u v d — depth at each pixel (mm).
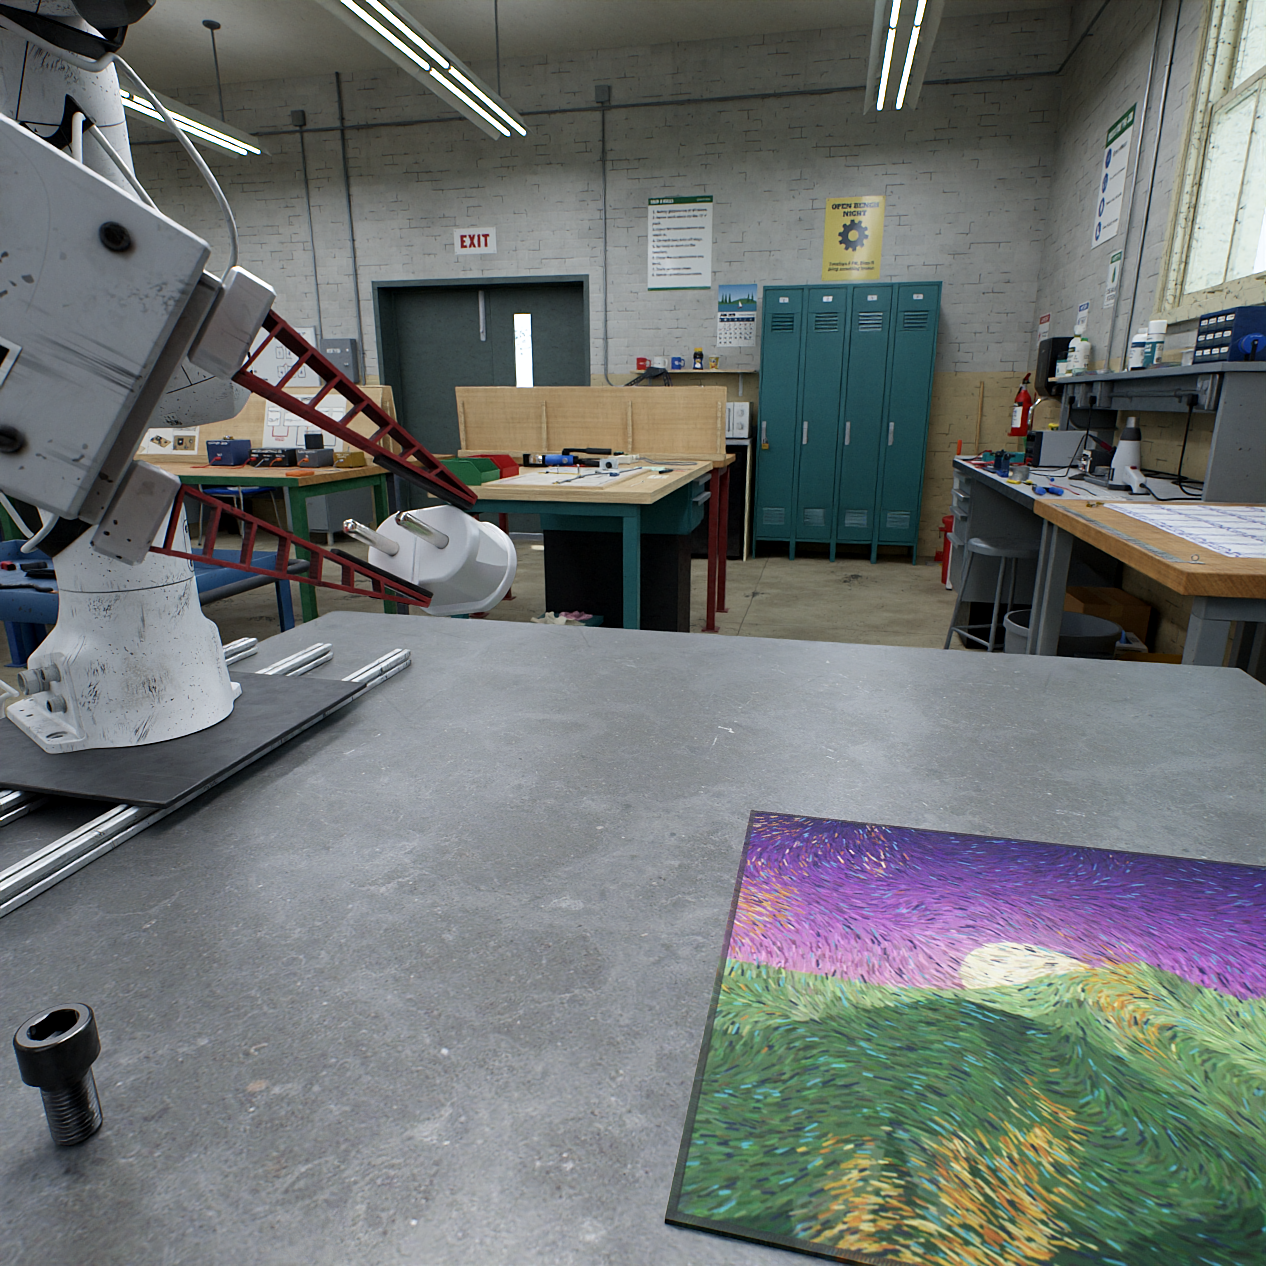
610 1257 328
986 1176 359
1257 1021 449
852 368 5878
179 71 6516
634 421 4201
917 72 4643
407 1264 325
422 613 4755
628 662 1072
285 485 3214
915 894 565
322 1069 420
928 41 4210
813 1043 434
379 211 6770
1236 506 2348
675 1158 371
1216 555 1612
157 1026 448
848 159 5926
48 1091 366
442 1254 329
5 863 606
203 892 570
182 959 502
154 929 531
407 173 6638
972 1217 341
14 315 176
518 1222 342
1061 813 681
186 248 191
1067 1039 437
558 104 6252
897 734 842
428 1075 416
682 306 6447
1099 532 1933
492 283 6724
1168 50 3708
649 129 6160
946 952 505
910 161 5845
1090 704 926
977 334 6046
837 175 5969
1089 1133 381
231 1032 444
